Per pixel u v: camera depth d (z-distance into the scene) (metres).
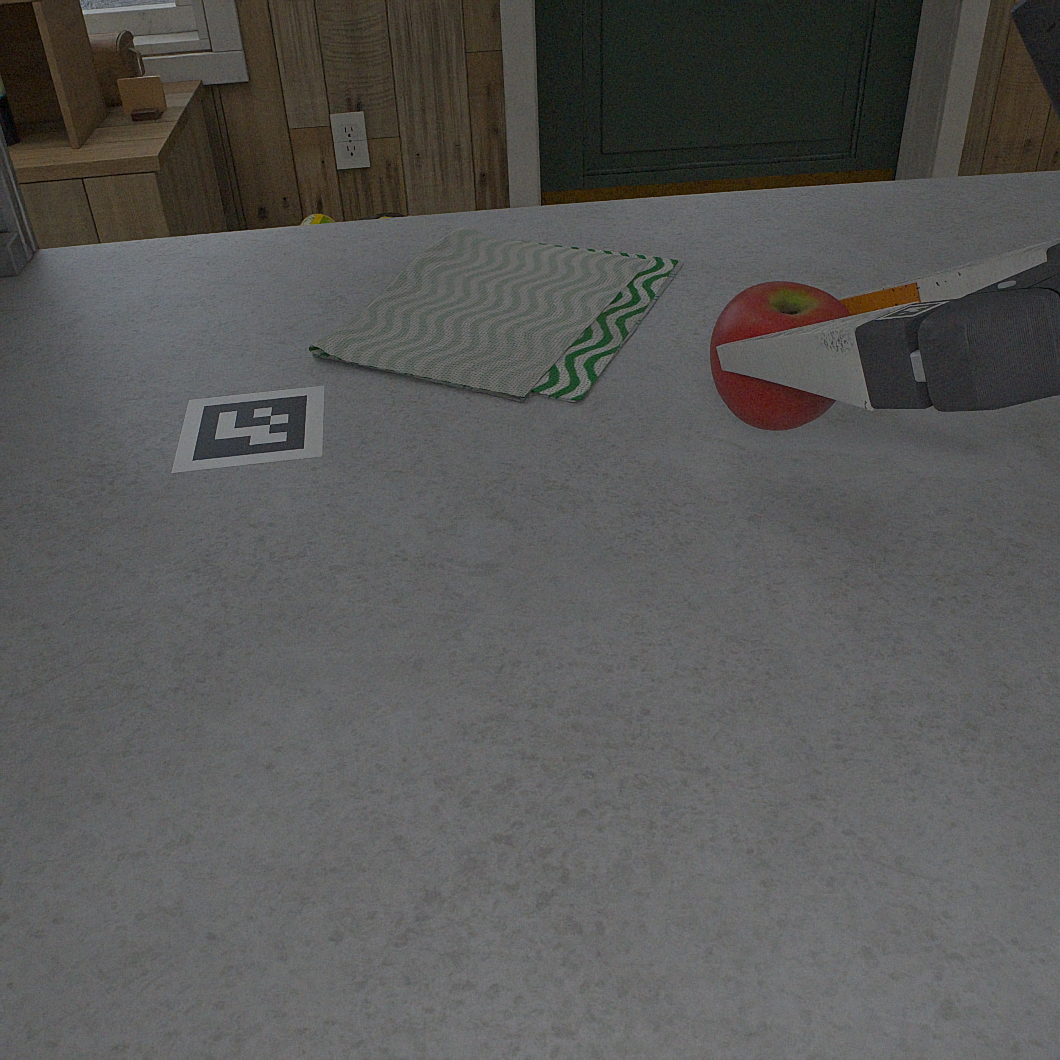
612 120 2.359
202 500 0.559
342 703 0.435
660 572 0.497
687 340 0.691
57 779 0.406
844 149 2.470
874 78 2.364
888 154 2.475
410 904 0.356
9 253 0.816
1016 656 0.442
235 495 0.562
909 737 0.409
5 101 1.689
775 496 0.544
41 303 0.781
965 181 0.931
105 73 1.853
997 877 0.356
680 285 0.763
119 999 0.331
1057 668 0.436
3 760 0.414
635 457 0.579
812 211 0.879
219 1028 0.322
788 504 0.538
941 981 0.326
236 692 0.442
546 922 0.349
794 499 0.541
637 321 0.714
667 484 0.556
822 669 0.441
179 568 0.512
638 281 0.763
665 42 2.271
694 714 0.423
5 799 0.398
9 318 0.762
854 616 0.467
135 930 0.351
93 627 0.479
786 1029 0.316
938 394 0.329
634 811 0.385
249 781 0.402
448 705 0.432
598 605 0.479
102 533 0.538
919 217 0.861
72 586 0.503
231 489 0.567
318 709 0.432
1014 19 0.298
